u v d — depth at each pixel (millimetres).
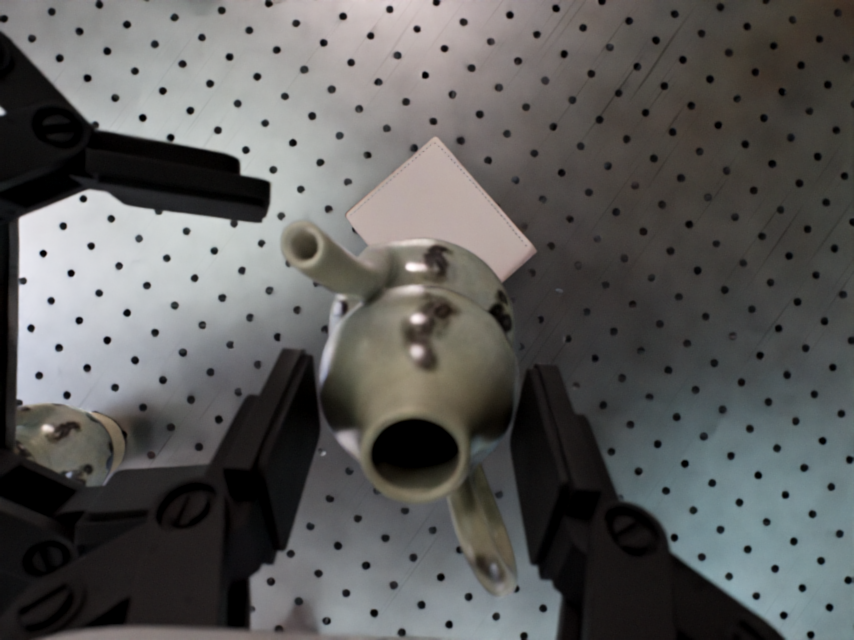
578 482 82
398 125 333
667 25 337
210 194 111
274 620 328
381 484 97
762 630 68
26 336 328
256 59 332
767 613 333
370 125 333
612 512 81
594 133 335
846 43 339
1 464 115
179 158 114
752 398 335
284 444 93
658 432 334
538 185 334
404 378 100
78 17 331
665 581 70
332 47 333
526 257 322
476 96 334
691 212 336
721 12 338
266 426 89
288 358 107
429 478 104
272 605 328
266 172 331
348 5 334
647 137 336
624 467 333
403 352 105
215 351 329
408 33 334
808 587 334
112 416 328
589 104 336
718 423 334
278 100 332
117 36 331
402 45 334
